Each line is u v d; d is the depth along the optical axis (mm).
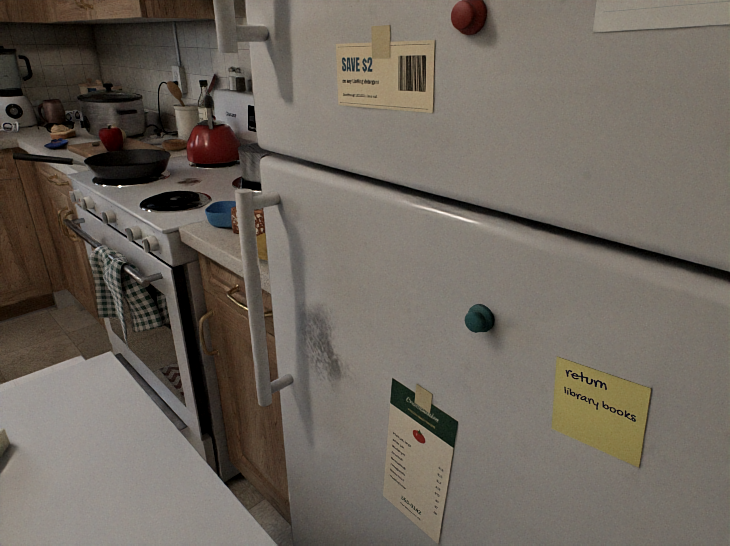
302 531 970
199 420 1519
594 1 338
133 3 1768
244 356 1300
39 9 2514
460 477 584
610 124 354
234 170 1784
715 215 324
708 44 301
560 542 503
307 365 765
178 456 807
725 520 378
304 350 758
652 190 347
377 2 469
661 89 325
